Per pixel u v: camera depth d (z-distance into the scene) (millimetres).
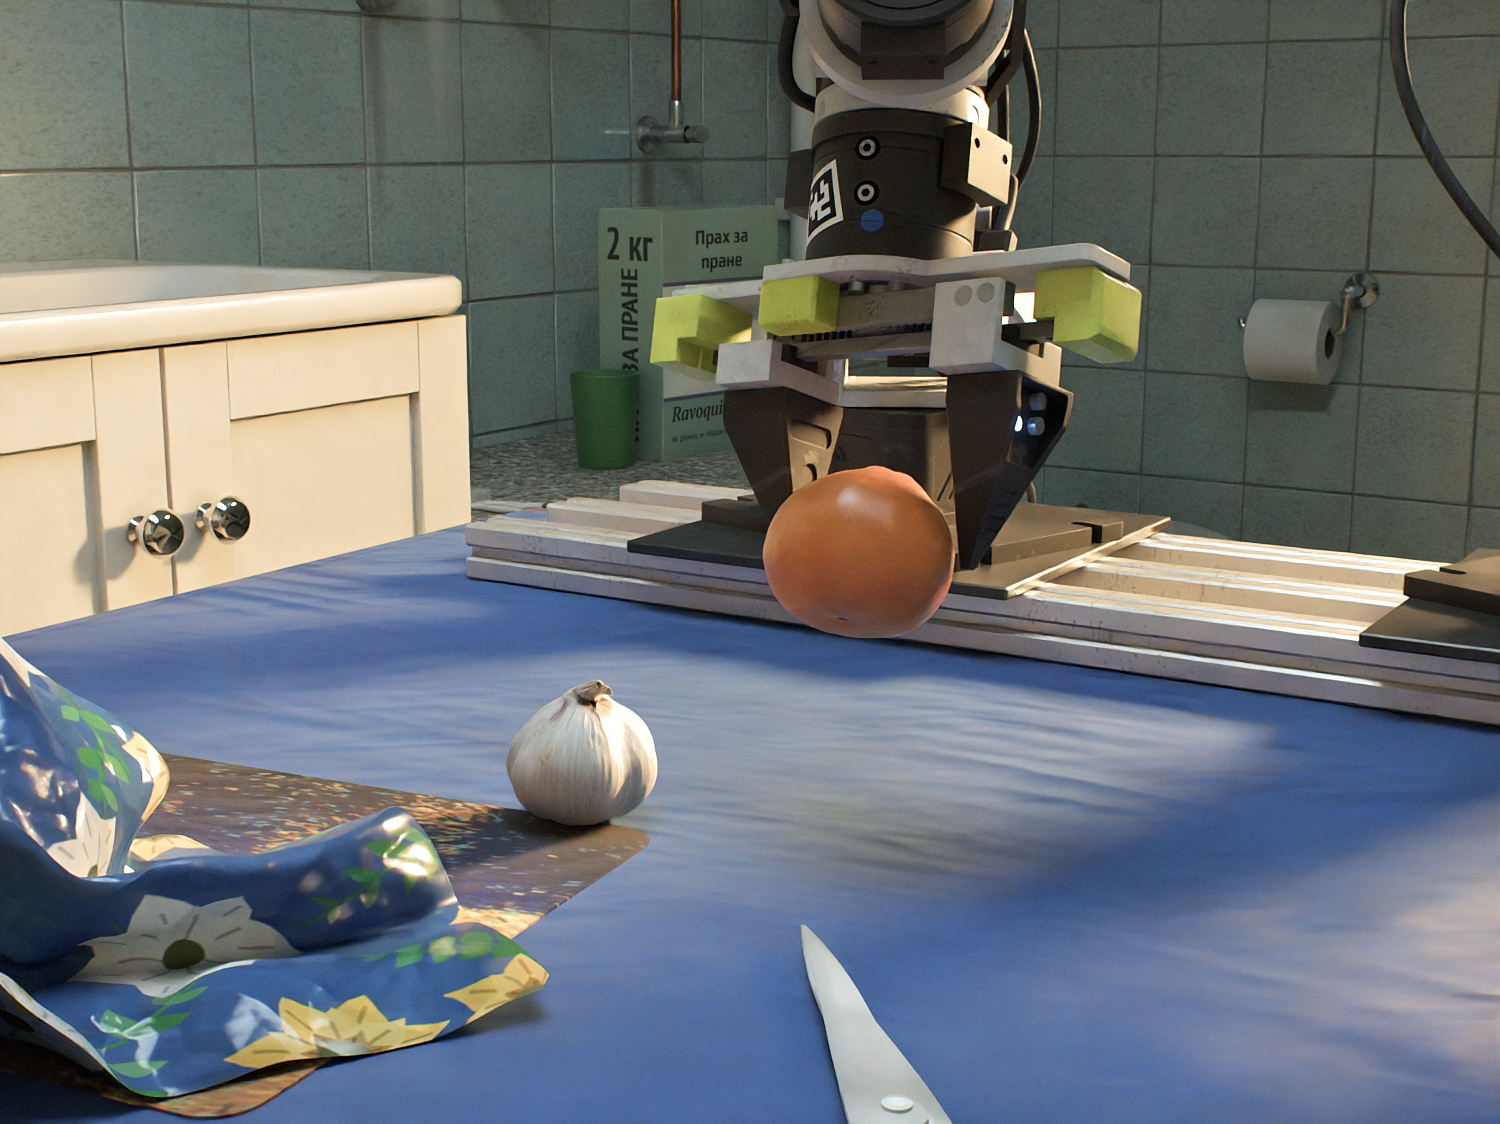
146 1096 498
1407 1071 511
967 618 934
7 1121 487
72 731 605
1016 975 571
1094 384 2956
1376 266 2698
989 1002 553
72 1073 510
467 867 654
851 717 826
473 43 2211
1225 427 2855
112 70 1822
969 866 656
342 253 2085
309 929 584
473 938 570
